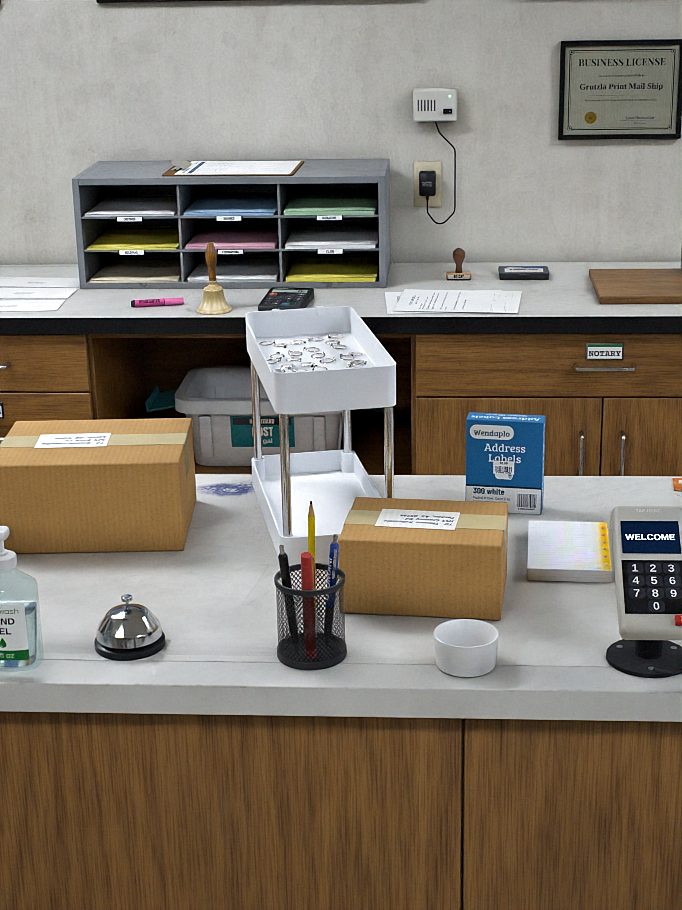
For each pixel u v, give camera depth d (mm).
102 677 1750
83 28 3841
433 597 1874
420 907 1853
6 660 1759
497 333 3414
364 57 3820
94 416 3576
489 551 1842
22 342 3505
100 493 2071
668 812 1788
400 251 3976
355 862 1838
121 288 3732
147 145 3927
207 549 2105
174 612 1913
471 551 1846
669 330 3386
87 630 1868
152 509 2079
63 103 3906
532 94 3823
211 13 3809
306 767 1799
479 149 3876
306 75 3844
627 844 1805
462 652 1719
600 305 3484
